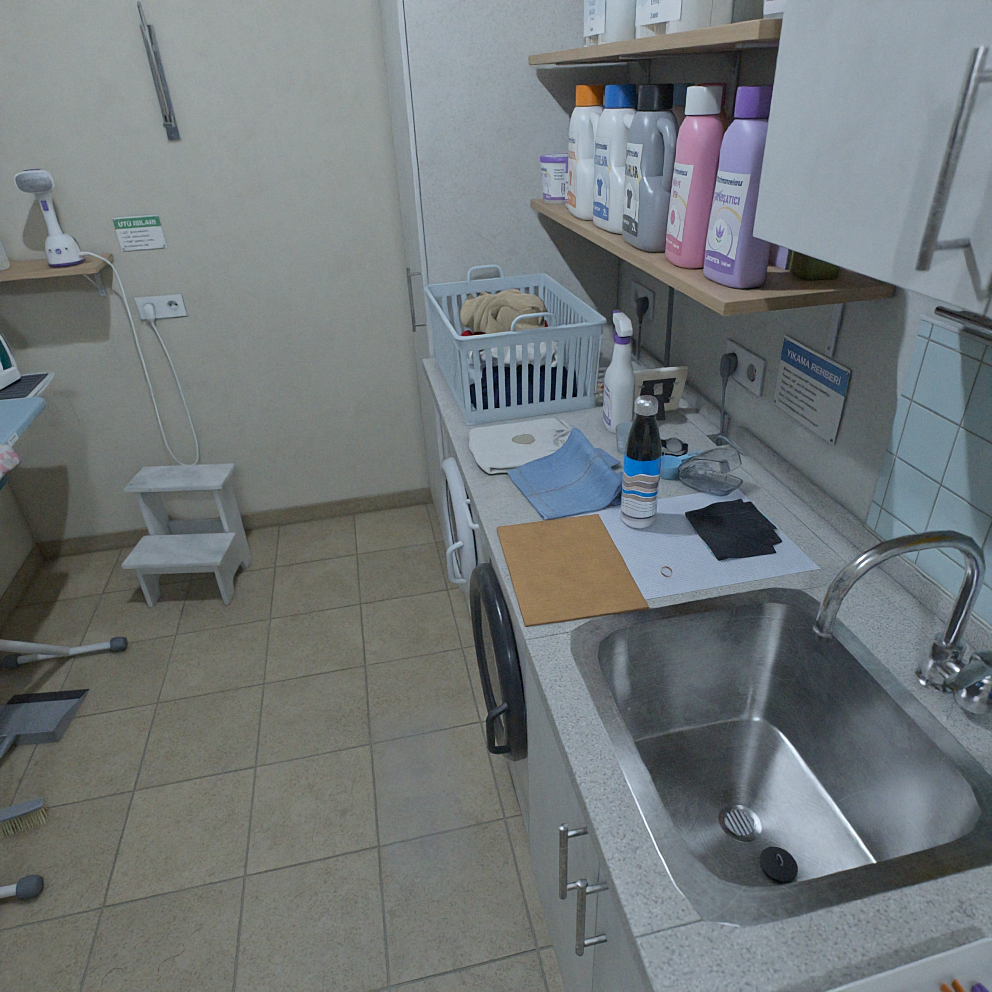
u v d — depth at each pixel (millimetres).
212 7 2179
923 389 1086
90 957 1581
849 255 763
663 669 1182
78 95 2217
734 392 1661
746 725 1237
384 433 3012
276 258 2576
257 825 1845
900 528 1177
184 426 2813
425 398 2676
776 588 1191
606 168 1528
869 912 733
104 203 2377
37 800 1870
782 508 1408
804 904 741
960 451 1034
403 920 1620
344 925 1616
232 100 2309
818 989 674
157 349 2646
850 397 1264
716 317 1693
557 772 1146
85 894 1705
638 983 836
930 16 620
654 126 1317
